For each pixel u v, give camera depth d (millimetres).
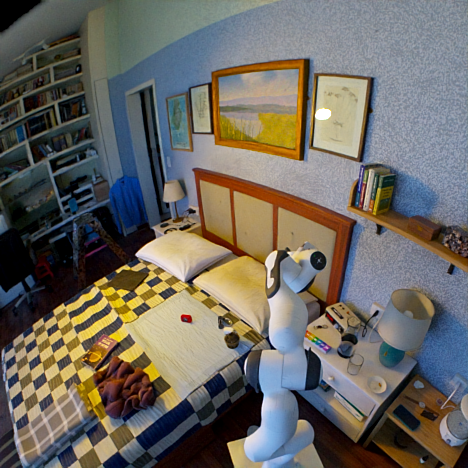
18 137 1748
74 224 2480
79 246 2404
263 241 1892
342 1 499
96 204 2973
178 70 1375
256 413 1921
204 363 1456
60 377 1360
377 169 955
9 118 1466
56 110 1894
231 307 1618
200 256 1896
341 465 1701
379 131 912
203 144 1774
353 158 1067
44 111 1777
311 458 1301
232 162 1687
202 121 1592
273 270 913
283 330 756
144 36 1250
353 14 537
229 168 1747
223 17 830
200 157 1898
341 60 759
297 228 1585
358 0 463
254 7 701
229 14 796
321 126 1069
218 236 2318
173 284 1877
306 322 819
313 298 1696
